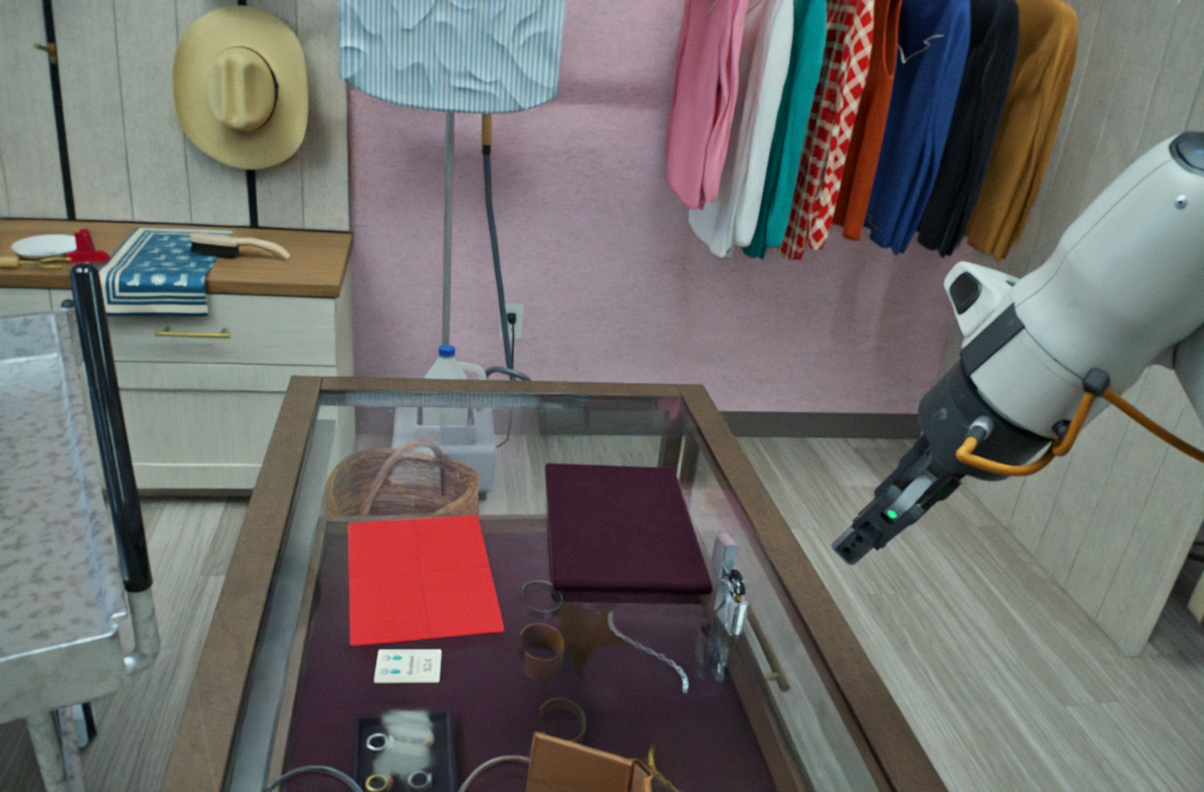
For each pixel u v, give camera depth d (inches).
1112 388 19.88
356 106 96.01
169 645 77.00
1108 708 81.54
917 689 81.71
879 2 84.53
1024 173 90.90
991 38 84.30
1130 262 18.13
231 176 96.26
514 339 110.99
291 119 93.20
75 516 46.80
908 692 81.24
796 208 93.33
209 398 89.64
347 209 99.83
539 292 108.77
